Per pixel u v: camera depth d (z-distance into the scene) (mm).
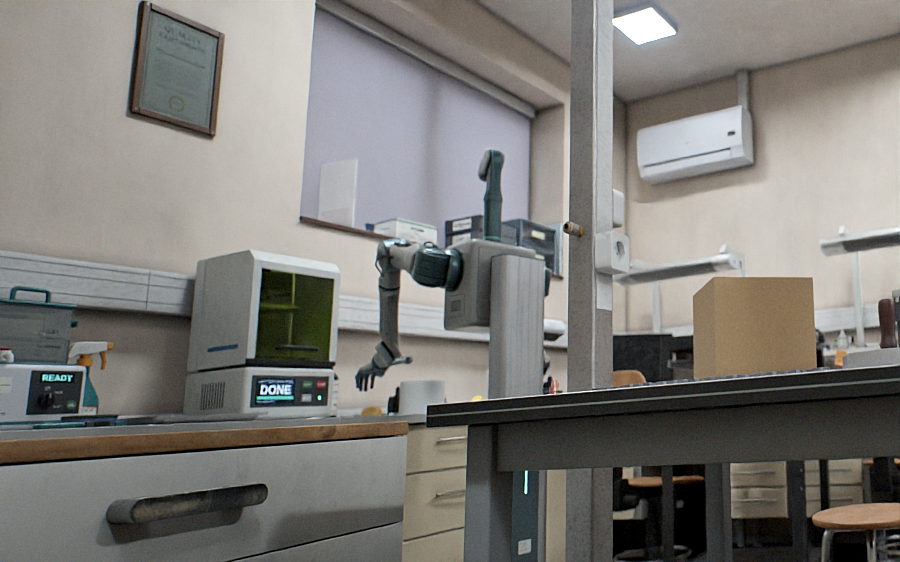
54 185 2090
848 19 4229
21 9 2056
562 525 3181
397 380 3130
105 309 2166
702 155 4675
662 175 4809
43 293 2003
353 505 1135
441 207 3729
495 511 1015
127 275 2191
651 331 4743
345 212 3011
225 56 2574
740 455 887
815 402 860
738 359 1436
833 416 849
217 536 922
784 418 872
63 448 769
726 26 4214
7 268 1938
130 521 798
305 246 2791
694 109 4925
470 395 3516
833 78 4564
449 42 3663
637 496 3393
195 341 2300
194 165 2446
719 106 4853
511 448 1019
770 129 4683
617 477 3420
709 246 4735
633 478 3789
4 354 1755
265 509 989
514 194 4265
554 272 4166
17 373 1780
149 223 2306
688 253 4787
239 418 2037
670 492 3010
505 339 2195
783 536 4160
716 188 4775
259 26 2699
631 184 5036
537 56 4245
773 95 4709
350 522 1127
